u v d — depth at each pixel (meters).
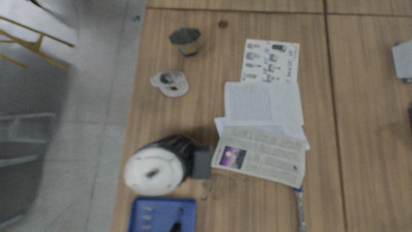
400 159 0.413
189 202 0.371
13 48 1.395
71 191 1.172
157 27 0.485
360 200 0.393
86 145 1.236
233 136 0.420
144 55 0.467
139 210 0.383
